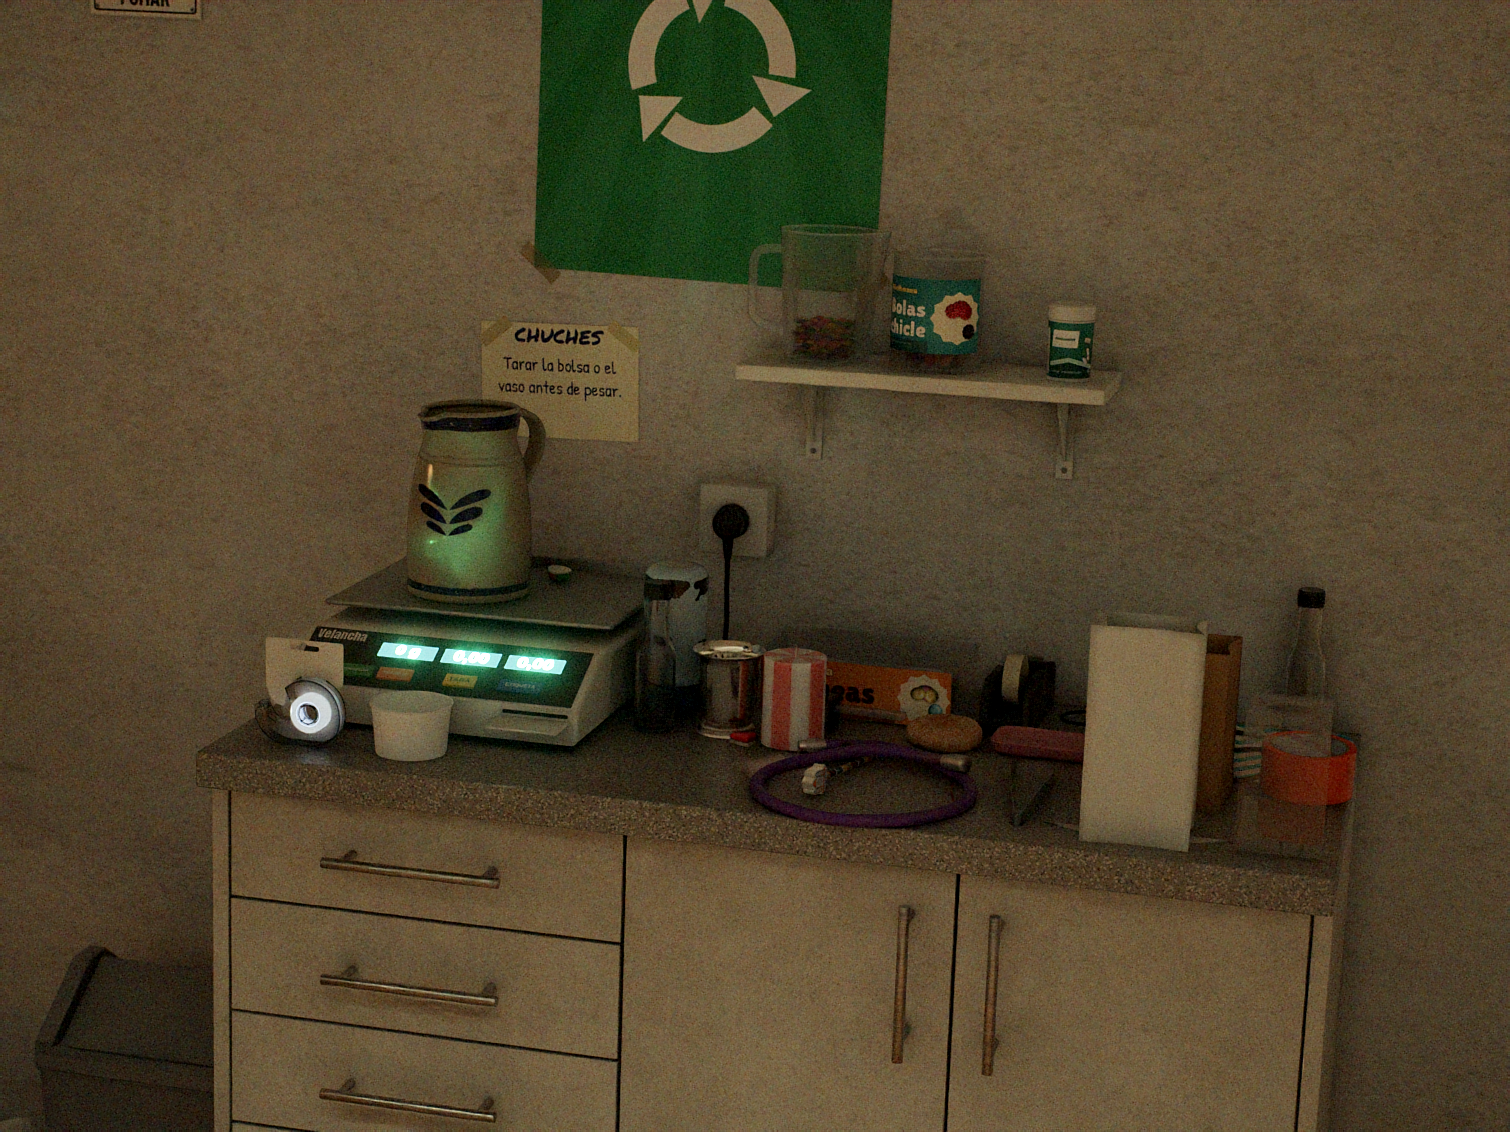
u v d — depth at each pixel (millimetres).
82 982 3448
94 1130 3382
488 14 3288
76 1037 3401
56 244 3490
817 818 2786
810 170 3226
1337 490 3148
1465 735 3167
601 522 3381
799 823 2806
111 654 3588
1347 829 2970
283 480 3477
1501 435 3090
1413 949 3232
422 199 3355
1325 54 3056
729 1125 2938
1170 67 3101
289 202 3400
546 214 3318
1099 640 2727
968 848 2766
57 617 3597
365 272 3393
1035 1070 2838
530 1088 2989
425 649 3093
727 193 3256
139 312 3480
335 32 3340
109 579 3566
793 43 3201
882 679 3146
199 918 3633
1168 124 3114
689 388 3318
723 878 2883
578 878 2925
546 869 2932
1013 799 2844
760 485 3266
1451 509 3120
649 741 3060
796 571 3330
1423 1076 3260
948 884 2821
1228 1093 2791
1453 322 3079
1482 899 3200
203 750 2969
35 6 3432
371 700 2977
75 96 3443
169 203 3440
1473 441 3099
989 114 3162
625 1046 2950
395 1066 3025
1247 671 3216
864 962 2862
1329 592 3173
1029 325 3199
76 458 3543
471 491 3147
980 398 3231
